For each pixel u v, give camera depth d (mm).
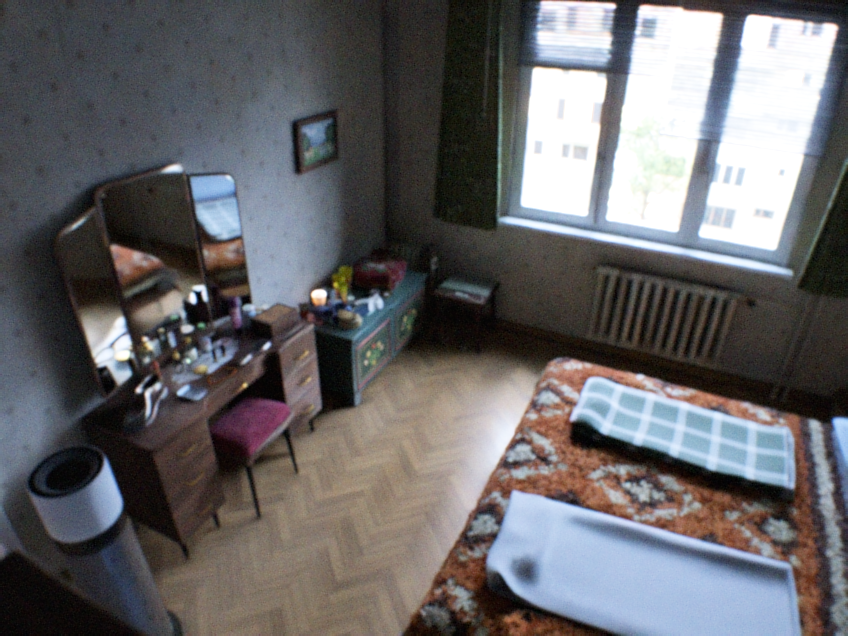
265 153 2993
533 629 1753
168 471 2249
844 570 1917
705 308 3503
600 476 2344
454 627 1775
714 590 1849
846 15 2593
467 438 3304
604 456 2442
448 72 3436
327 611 2346
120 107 2152
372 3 3533
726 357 3728
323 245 3708
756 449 2427
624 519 2145
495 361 4000
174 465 2273
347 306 3530
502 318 4361
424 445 3249
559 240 3877
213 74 2536
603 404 2635
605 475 2354
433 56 3665
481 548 2030
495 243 4099
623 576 1905
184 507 2382
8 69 1728
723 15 2846
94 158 2107
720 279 3519
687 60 3026
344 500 2884
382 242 4443
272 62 2864
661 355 3822
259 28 2718
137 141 2264
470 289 4028
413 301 3976
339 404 3563
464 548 2047
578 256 3870
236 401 3113
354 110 3656
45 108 1880
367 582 2473
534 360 4016
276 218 3209
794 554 1985
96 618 282
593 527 2082
